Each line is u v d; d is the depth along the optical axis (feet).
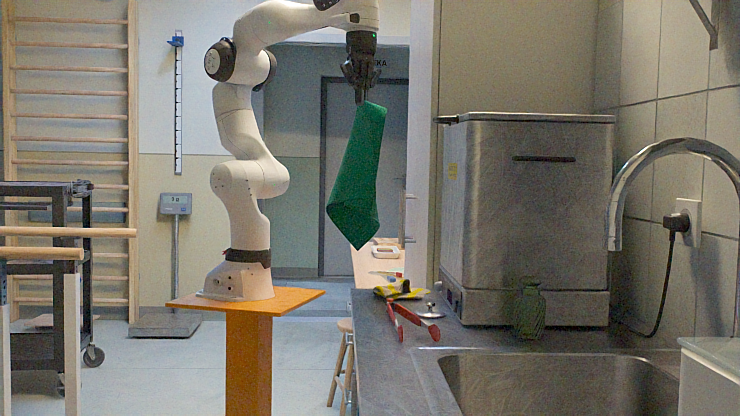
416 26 7.065
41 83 16.597
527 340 4.205
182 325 15.564
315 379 12.813
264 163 6.540
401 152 23.877
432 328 4.187
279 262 23.604
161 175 16.893
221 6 16.677
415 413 2.952
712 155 3.120
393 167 23.901
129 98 16.277
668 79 4.569
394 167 23.903
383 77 23.430
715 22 3.913
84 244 13.139
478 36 5.808
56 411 10.949
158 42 16.664
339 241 23.993
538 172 4.439
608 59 5.600
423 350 3.904
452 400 3.099
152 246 17.006
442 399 3.109
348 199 5.532
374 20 5.479
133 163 16.390
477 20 5.798
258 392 6.535
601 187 4.467
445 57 5.807
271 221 23.490
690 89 4.279
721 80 3.932
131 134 16.339
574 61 5.863
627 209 5.179
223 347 14.819
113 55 16.634
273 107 23.220
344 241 24.001
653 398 3.714
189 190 16.953
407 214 7.635
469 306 4.480
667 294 4.528
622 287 5.244
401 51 23.298
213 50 6.283
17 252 7.794
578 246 4.487
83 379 12.525
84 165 16.785
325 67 23.210
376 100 23.706
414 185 6.981
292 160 23.377
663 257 4.593
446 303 5.244
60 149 16.731
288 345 15.090
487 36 5.812
